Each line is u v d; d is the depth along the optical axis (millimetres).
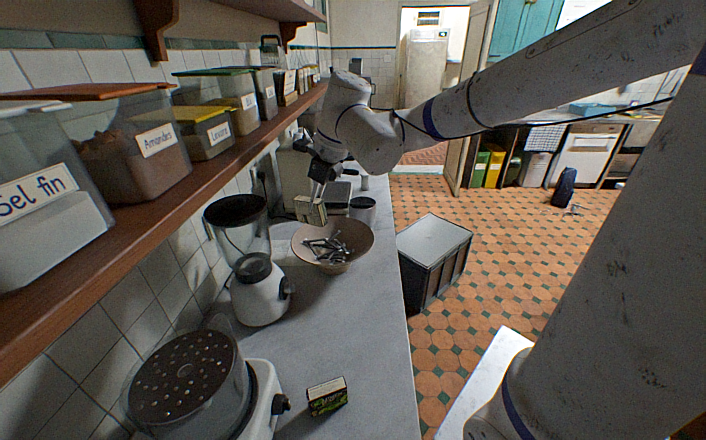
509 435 364
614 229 230
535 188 3625
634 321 218
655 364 217
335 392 586
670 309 198
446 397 1462
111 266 268
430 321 1871
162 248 662
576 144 3255
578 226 2846
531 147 3197
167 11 575
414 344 1727
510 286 2139
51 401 434
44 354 424
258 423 493
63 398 451
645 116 3118
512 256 2447
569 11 2871
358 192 1557
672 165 185
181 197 384
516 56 397
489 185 3614
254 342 762
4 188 220
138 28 589
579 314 264
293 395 644
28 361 203
